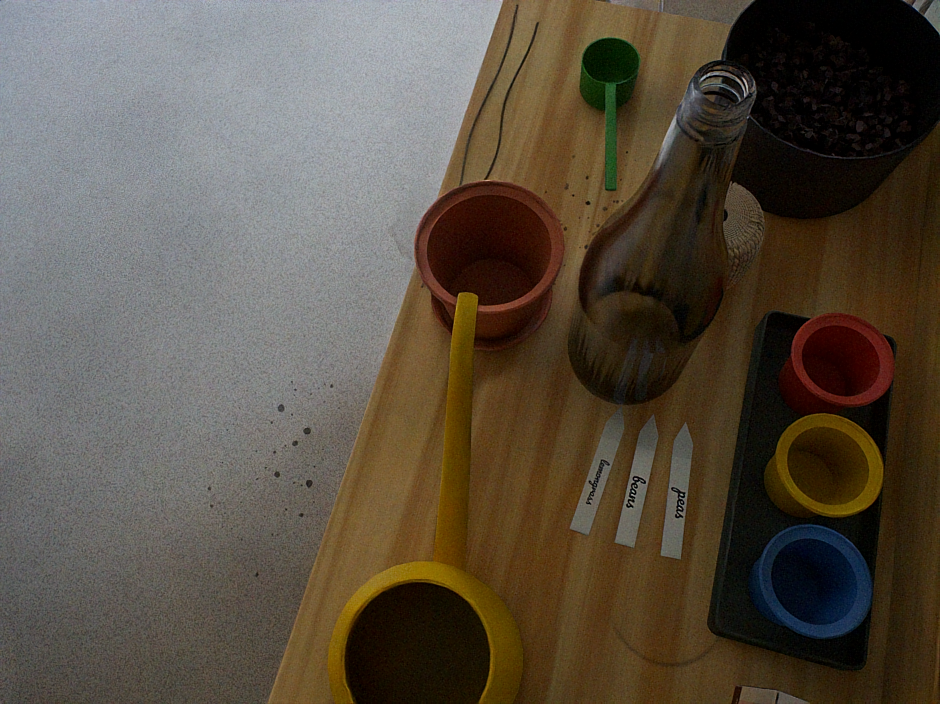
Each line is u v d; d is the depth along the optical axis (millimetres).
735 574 550
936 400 544
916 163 663
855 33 648
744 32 636
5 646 1341
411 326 628
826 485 563
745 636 512
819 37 652
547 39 724
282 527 1393
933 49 601
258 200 1635
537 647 540
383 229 1598
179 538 1393
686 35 720
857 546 552
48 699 1309
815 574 542
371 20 1792
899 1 606
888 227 643
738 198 577
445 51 1753
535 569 558
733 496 549
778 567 545
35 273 1594
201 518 1404
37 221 1637
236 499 1414
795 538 502
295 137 1687
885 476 572
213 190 1648
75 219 1635
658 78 704
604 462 582
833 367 594
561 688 530
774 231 646
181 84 1748
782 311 621
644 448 585
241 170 1662
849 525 558
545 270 570
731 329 617
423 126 1684
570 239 650
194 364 1510
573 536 565
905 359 603
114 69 1770
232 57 1770
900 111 629
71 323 1551
